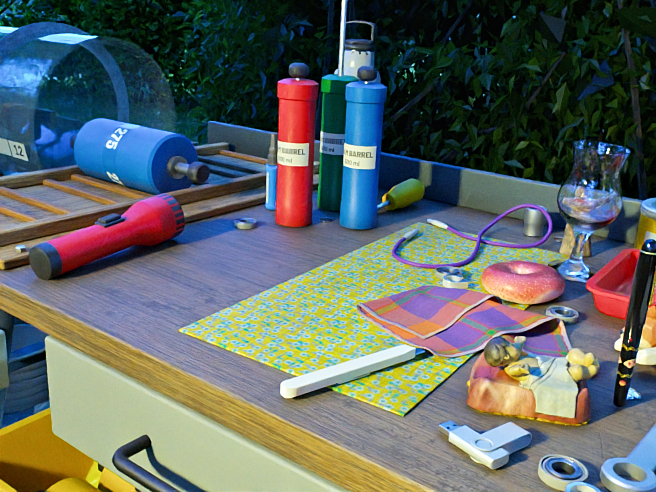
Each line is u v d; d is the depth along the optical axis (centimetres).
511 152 265.7
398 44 291.4
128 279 78.0
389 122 281.4
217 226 97.7
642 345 63.6
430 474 47.7
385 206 107.4
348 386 57.8
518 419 54.6
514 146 256.0
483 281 78.5
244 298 74.5
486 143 262.8
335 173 105.5
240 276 80.4
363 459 49.1
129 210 86.2
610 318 73.9
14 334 192.6
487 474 47.9
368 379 59.1
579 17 294.8
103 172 108.0
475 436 50.5
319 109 286.4
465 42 311.0
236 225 97.4
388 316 70.7
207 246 89.6
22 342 193.4
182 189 103.7
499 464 48.3
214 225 98.1
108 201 100.5
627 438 52.9
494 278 76.9
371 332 67.6
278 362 61.1
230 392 56.5
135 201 96.5
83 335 67.5
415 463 48.7
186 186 106.7
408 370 60.8
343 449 50.1
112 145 105.3
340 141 104.1
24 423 116.8
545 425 54.0
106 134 107.2
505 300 76.7
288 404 55.2
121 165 104.1
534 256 91.2
